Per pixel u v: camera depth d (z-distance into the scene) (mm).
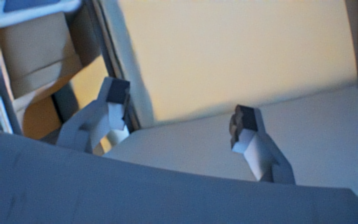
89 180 69
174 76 660
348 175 199
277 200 79
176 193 73
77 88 1074
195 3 539
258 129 113
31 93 621
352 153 223
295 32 421
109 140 1033
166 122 747
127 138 783
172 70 657
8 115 499
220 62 554
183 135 560
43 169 66
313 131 308
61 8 693
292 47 435
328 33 380
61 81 757
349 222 78
